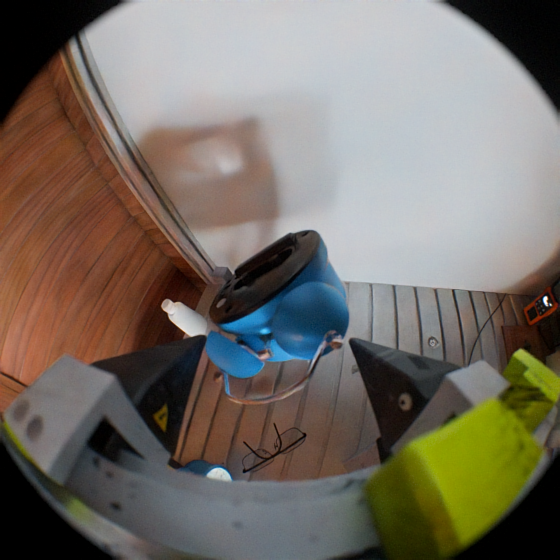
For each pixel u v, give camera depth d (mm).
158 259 727
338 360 328
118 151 178
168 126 181
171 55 86
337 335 72
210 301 466
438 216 211
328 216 279
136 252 612
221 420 289
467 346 249
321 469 207
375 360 67
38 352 206
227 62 107
